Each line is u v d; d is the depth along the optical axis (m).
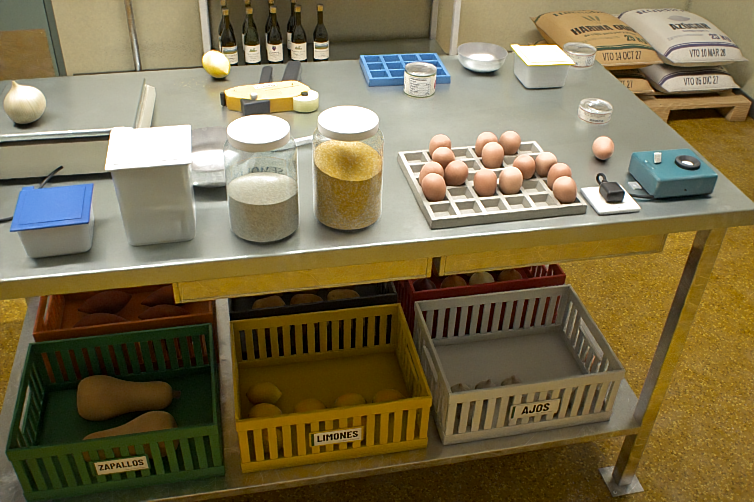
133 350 1.764
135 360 1.784
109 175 1.400
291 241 1.246
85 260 1.186
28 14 3.486
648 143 1.575
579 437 1.743
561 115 1.669
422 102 1.698
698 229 1.379
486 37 4.041
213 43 3.756
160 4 3.588
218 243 1.235
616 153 1.533
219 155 1.452
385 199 1.361
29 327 1.981
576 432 1.752
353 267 1.393
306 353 1.889
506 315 1.946
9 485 1.577
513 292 1.901
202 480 1.610
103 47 3.652
